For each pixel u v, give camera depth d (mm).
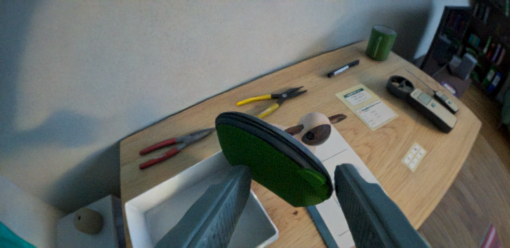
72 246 376
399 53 821
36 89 243
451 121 295
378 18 561
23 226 274
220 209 77
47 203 430
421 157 291
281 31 447
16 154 275
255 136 109
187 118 443
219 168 330
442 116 308
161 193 288
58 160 373
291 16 426
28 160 310
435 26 823
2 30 117
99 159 449
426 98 345
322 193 105
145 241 247
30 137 286
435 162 278
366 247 58
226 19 366
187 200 308
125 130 435
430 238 699
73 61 265
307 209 276
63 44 233
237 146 130
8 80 183
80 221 361
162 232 275
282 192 134
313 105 414
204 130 395
